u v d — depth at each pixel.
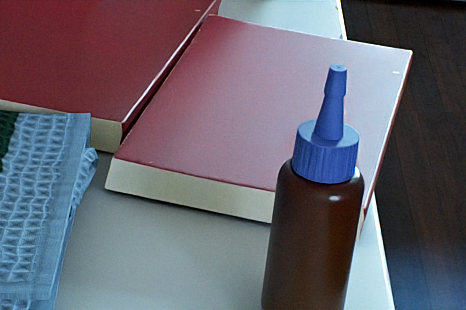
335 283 0.533
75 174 0.601
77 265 0.574
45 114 0.647
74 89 0.676
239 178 0.614
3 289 0.523
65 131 0.633
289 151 0.640
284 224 0.523
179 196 0.617
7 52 0.706
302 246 0.522
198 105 0.673
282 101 0.685
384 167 2.235
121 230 0.601
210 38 0.744
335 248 0.524
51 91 0.672
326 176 0.512
